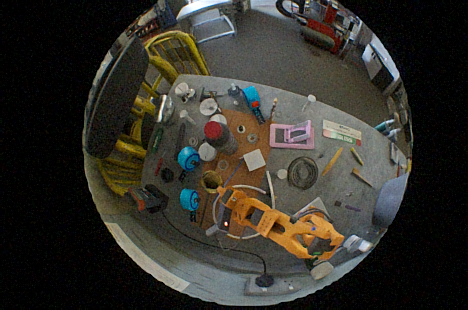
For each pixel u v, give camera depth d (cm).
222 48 166.9
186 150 38.3
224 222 25.2
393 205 15.6
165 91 157.2
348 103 139.1
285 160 42.1
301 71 151.0
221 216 25.5
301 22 134.1
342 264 21.7
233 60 159.6
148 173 43.6
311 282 16.0
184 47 72.0
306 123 35.2
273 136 42.9
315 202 37.1
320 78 148.0
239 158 41.5
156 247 23.1
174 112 41.0
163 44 190.9
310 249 14.3
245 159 41.2
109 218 13.7
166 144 45.5
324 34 122.9
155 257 17.3
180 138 43.7
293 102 46.0
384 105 135.6
